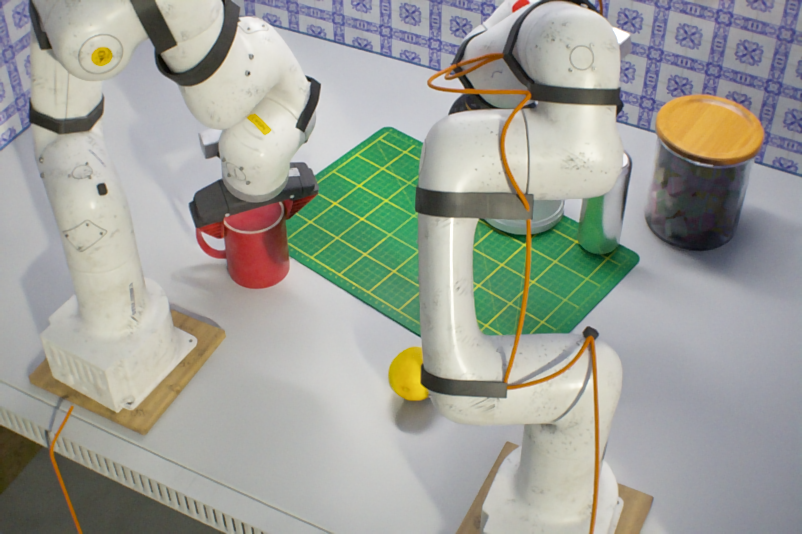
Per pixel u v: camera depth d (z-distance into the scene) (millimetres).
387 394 1335
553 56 936
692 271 1482
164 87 1795
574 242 1520
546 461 1048
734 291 1455
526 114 963
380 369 1363
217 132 1343
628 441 1282
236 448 1278
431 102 1758
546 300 1441
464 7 1717
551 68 939
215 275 1482
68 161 1186
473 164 946
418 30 1787
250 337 1402
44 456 1994
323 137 1695
